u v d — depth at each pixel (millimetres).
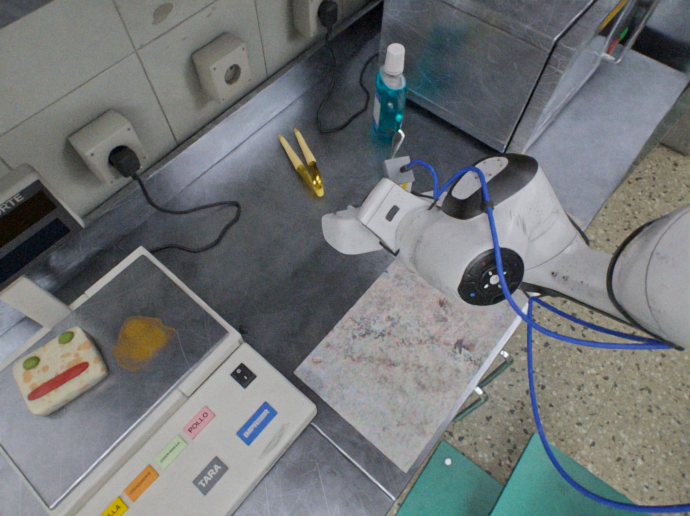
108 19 657
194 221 925
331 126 1047
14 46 585
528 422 1600
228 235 910
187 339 689
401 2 899
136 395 650
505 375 1677
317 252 892
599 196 956
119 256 887
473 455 1550
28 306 643
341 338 808
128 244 900
